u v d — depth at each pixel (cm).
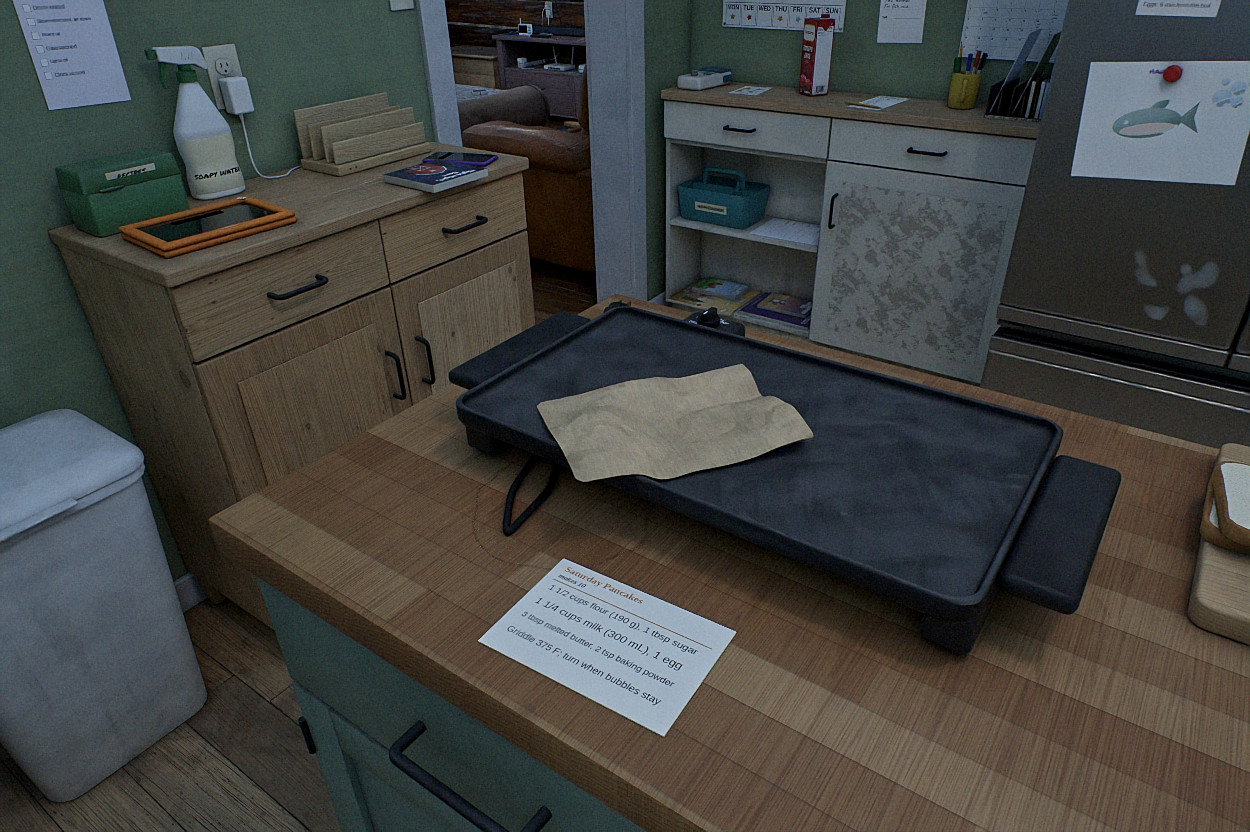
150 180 151.3
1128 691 53.0
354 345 160.8
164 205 147.8
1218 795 46.6
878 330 270.0
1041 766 48.4
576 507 70.9
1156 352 173.8
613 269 307.7
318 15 176.0
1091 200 168.5
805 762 49.0
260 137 173.2
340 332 157.5
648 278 314.5
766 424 68.9
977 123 224.8
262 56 168.7
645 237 301.4
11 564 126.0
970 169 232.1
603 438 66.8
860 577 55.0
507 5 686.7
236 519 70.4
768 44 276.5
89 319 154.7
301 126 175.0
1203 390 171.7
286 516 70.6
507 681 54.7
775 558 64.7
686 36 289.3
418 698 63.3
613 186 290.9
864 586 55.2
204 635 183.4
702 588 62.0
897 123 237.1
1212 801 46.3
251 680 172.1
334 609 62.7
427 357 174.1
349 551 66.5
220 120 156.5
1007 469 65.6
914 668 55.0
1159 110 155.3
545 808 58.3
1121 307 173.9
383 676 65.4
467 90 533.6
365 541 67.5
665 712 52.1
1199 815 45.6
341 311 156.3
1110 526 67.2
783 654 56.2
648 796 47.5
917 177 241.5
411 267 167.3
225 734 160.7
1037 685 53.5
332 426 162.1
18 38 134.9
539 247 366.8
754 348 84.2
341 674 70.8
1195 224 159.9
